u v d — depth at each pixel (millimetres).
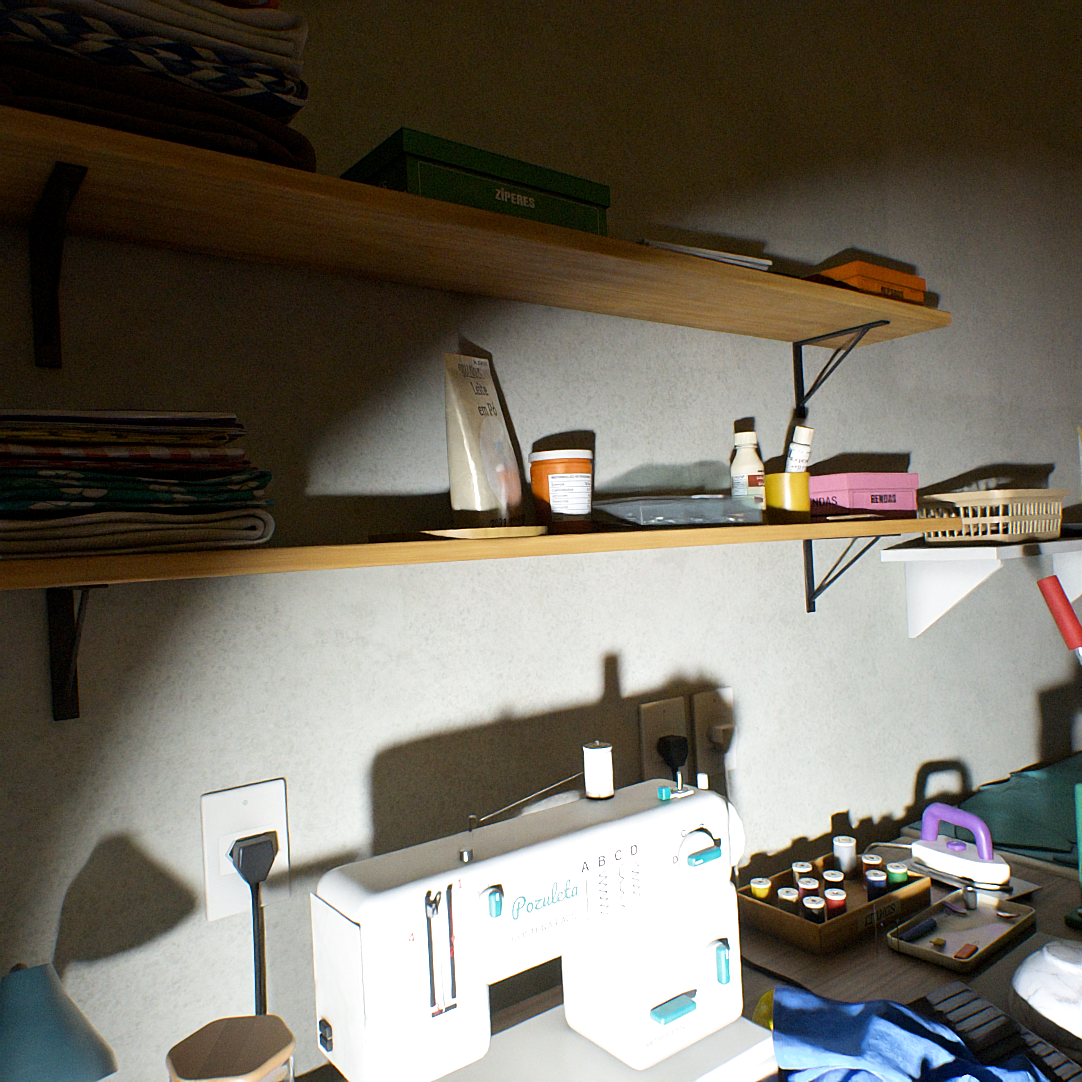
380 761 956
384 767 959
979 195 1785
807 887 1152
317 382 927
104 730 795
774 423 1374
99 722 793
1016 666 1813
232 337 875
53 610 769
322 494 926
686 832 742
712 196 1305
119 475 655
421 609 992
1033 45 1952
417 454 996
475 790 1027
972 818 1237
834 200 1488
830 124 1488
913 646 1588
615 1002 719
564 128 1139
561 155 1135
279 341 904
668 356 1240
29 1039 531
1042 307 1937
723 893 767
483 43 1067
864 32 1557
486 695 1041
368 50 975
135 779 809
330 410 935
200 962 838
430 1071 592
